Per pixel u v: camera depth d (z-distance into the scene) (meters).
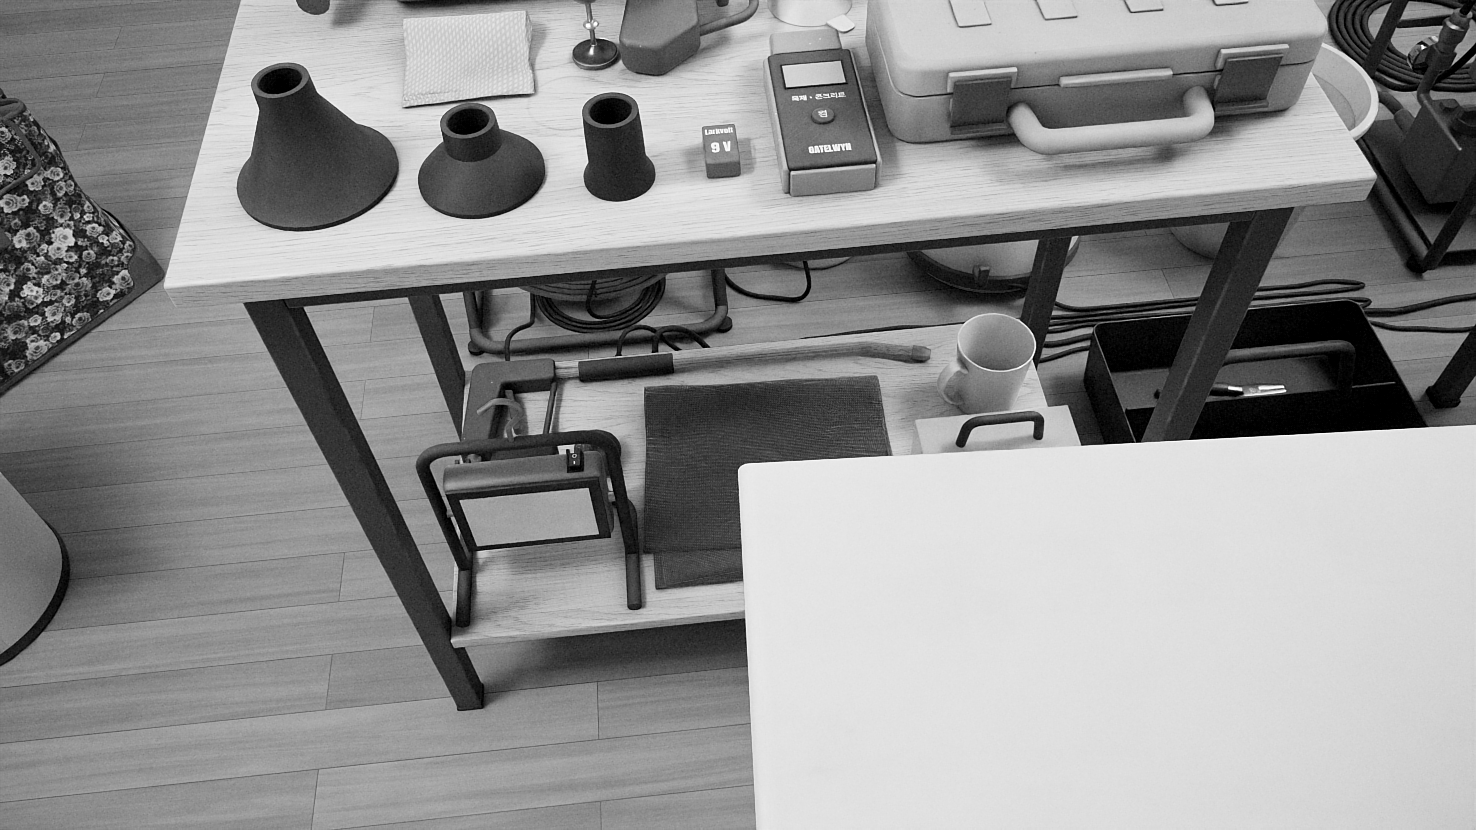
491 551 1.374
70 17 2.363
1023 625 0.524
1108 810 0.474
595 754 1.410
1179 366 1.068
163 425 1.730
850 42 0.951
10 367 1.763
